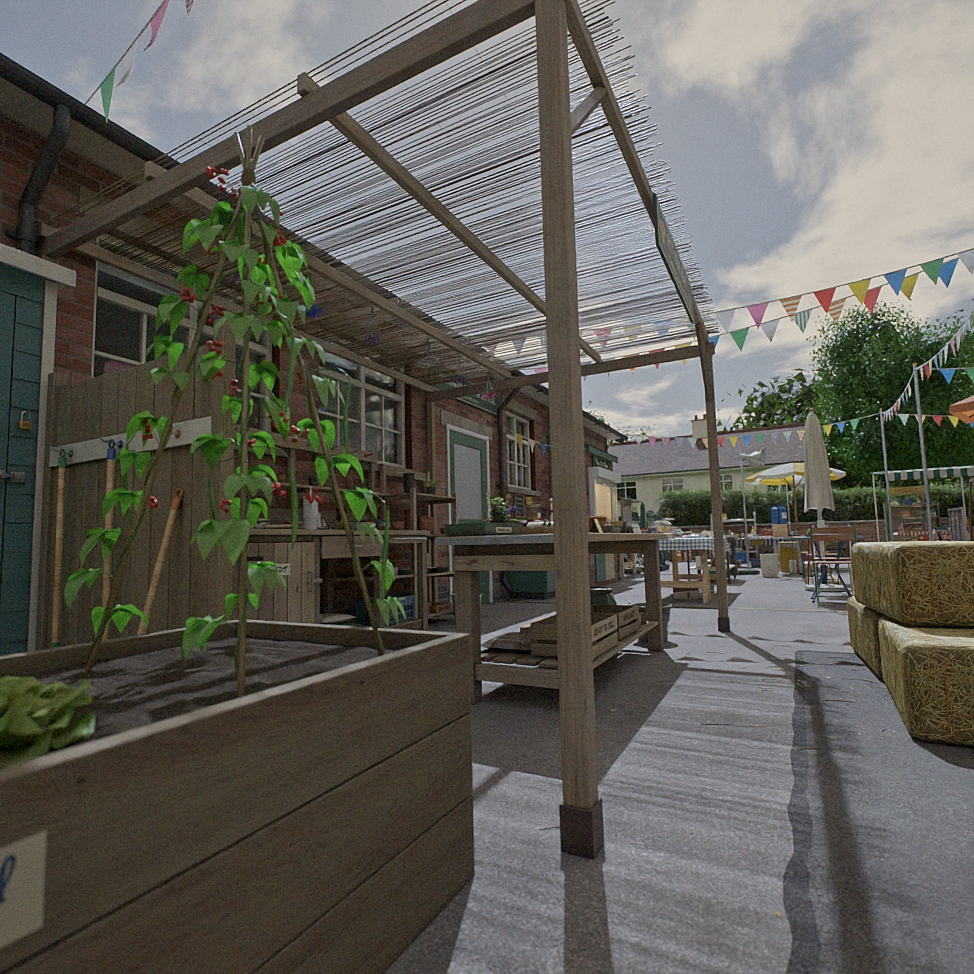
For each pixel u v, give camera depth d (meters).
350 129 2.176
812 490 7.434
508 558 2.520
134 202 2.475
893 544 2.526
